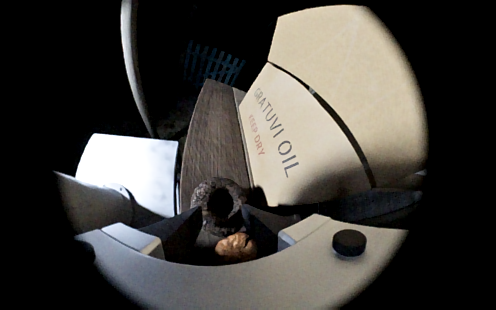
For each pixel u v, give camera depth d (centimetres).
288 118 12.5
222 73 124.8
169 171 17.8
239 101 33.6
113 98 52.0
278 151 13.8
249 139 22.1
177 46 297.2
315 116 8.7
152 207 11.8
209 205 8.8
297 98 11.0
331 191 6.1
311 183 8.4
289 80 12.1
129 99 69.1
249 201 15.7
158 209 12.4
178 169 34.3
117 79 57.8
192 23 46.0
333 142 6.7
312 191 8.0
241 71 125.0
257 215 5.1
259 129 19.0
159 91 107.0
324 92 6.9
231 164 18.0
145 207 10.9
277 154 13.9
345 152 5.5
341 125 17.7
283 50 10.7
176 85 133.5
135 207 9.5
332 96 6.0
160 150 18.6
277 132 14.4
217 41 204.0
